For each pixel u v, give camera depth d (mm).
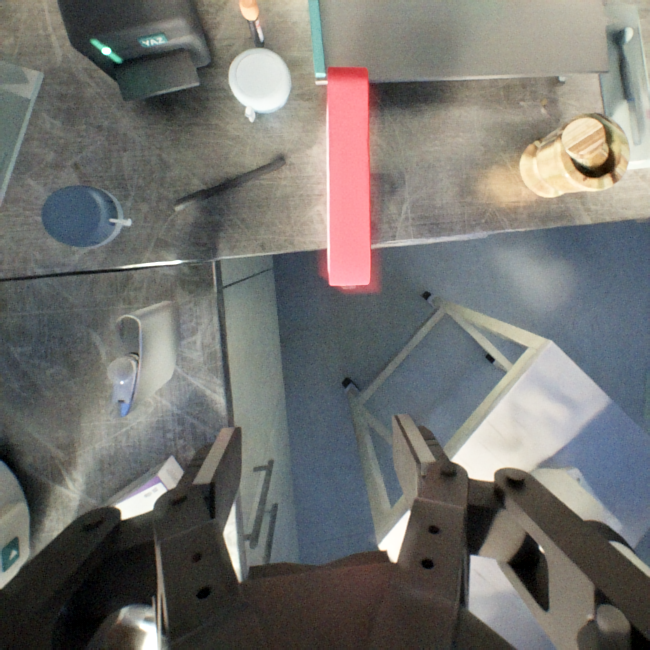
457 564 70
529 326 1426
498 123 477
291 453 1297
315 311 1326
